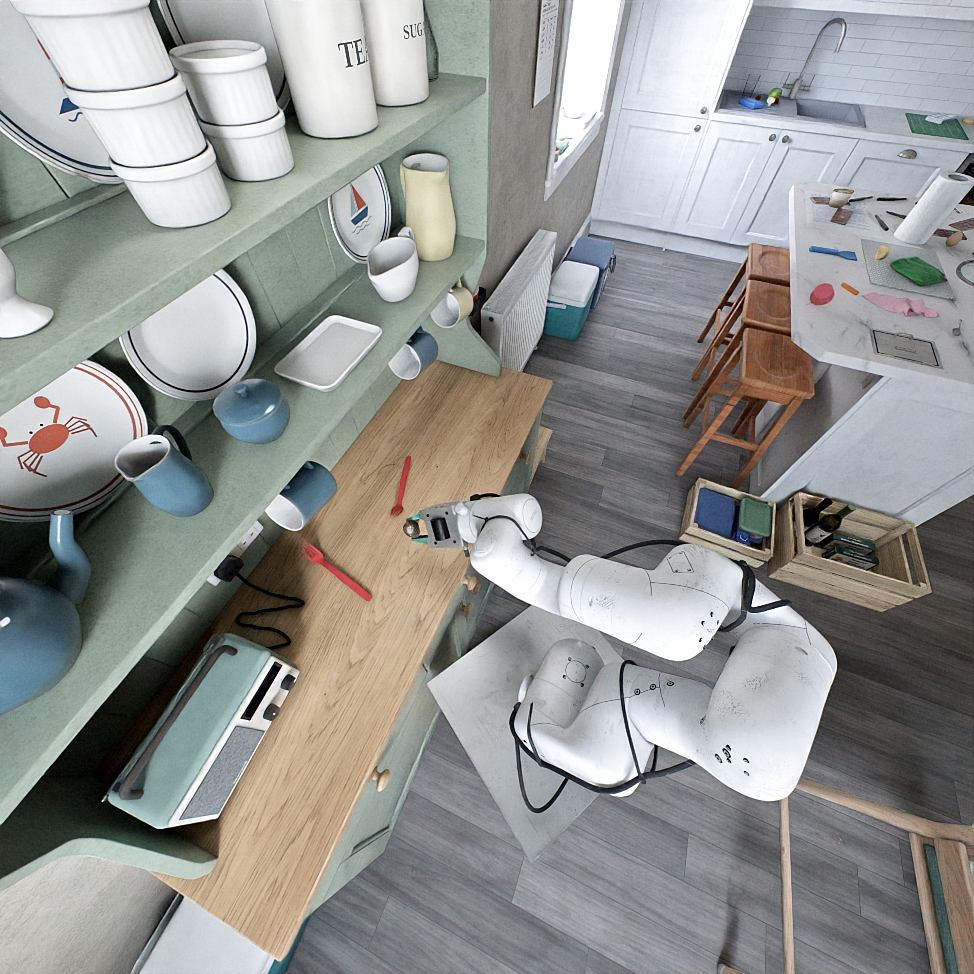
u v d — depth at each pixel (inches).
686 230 132.28
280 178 19.01
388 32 22.70
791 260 67.73
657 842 52.59
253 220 16.60
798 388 63.63
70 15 11.50
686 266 133.63
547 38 60.40
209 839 26.13
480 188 35.31
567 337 110.75
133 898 37.76
